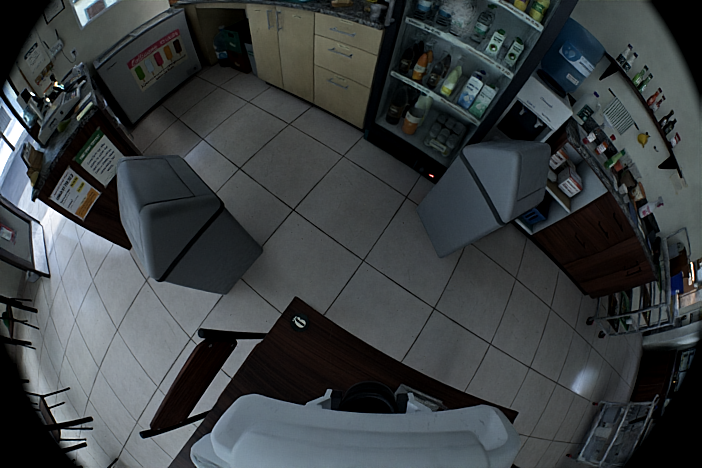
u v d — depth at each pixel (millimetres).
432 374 1078
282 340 457
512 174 679
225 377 950
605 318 996
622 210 667
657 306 442
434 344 1152
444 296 1271
